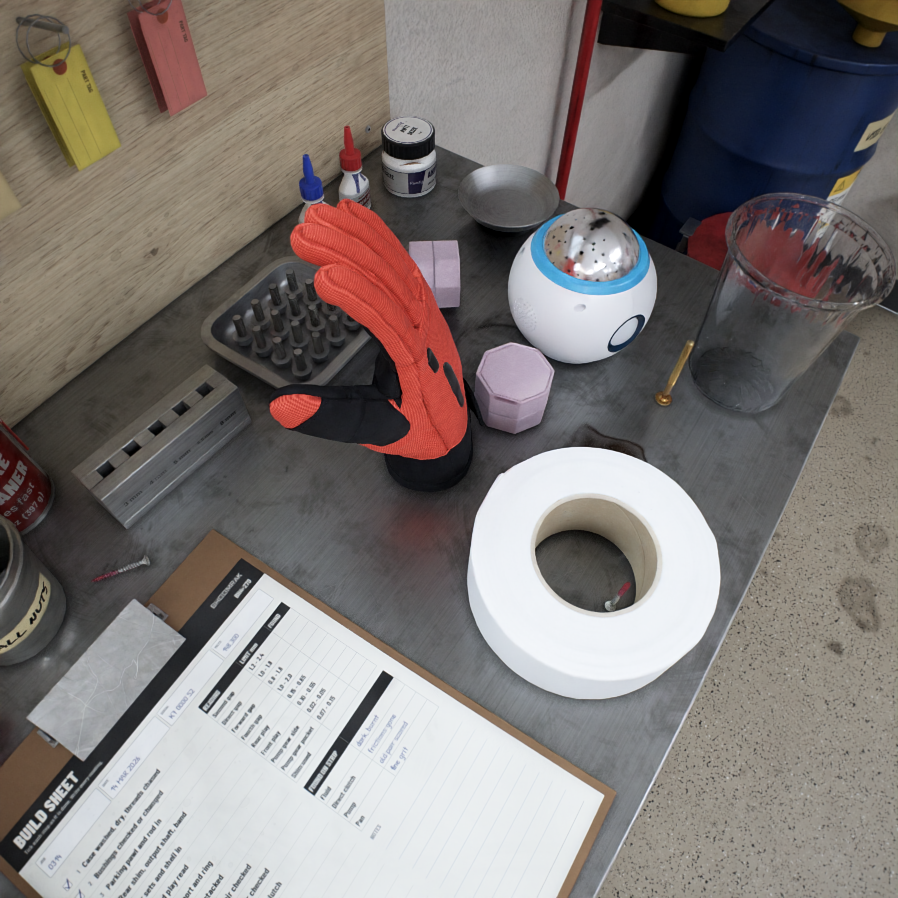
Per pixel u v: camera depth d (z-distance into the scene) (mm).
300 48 551
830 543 1459
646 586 413
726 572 455
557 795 373
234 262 611
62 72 376
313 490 482
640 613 382
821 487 1538
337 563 451
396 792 372
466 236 638
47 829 354
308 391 357
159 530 461
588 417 524
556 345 508
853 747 1222
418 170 642
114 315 534
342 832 360
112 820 358
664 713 402
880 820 1152
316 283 311
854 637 1341
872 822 1151
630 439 513
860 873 1105
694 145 1550
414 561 454
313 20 546
